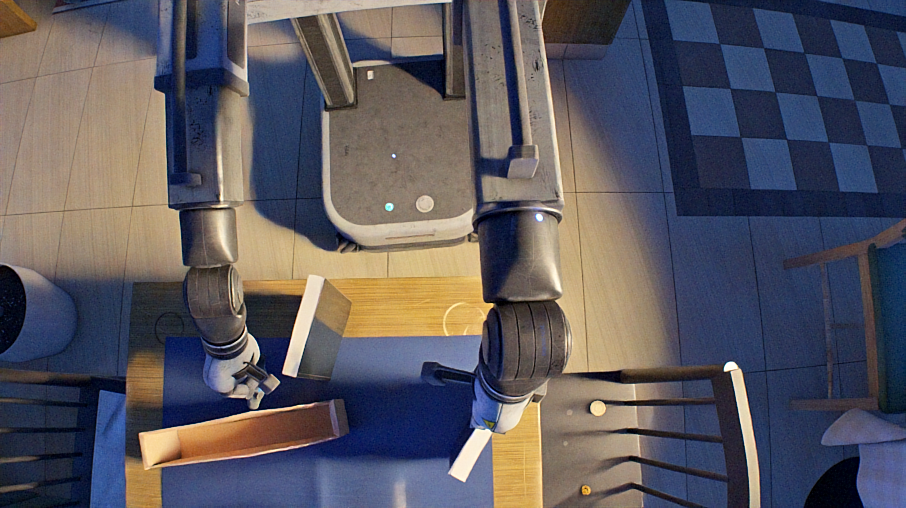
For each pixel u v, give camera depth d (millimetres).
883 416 1598
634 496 1137
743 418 768
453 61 1372
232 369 672
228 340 639
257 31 1916
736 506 778
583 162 1795
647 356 1654
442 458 888
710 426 1604
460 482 879
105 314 1680
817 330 1668
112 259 1722
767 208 1762
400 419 902
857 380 1628
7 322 1400
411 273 1712
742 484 766
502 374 407
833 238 1739
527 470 884
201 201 574
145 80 1875
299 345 719
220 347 642
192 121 565
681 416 1613
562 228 1745
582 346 1662
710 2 1953
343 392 912
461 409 906
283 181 1781
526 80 448
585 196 1768
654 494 1037
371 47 1893
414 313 943
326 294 767
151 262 1720
